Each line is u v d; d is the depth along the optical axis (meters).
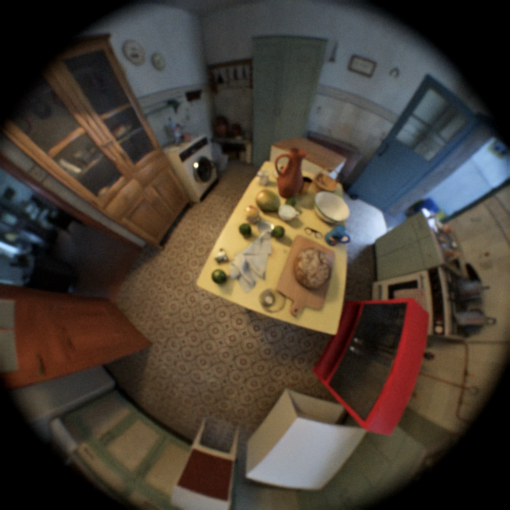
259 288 0.519
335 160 0.951
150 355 0.937
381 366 0.391
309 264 0.448
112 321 0.859
